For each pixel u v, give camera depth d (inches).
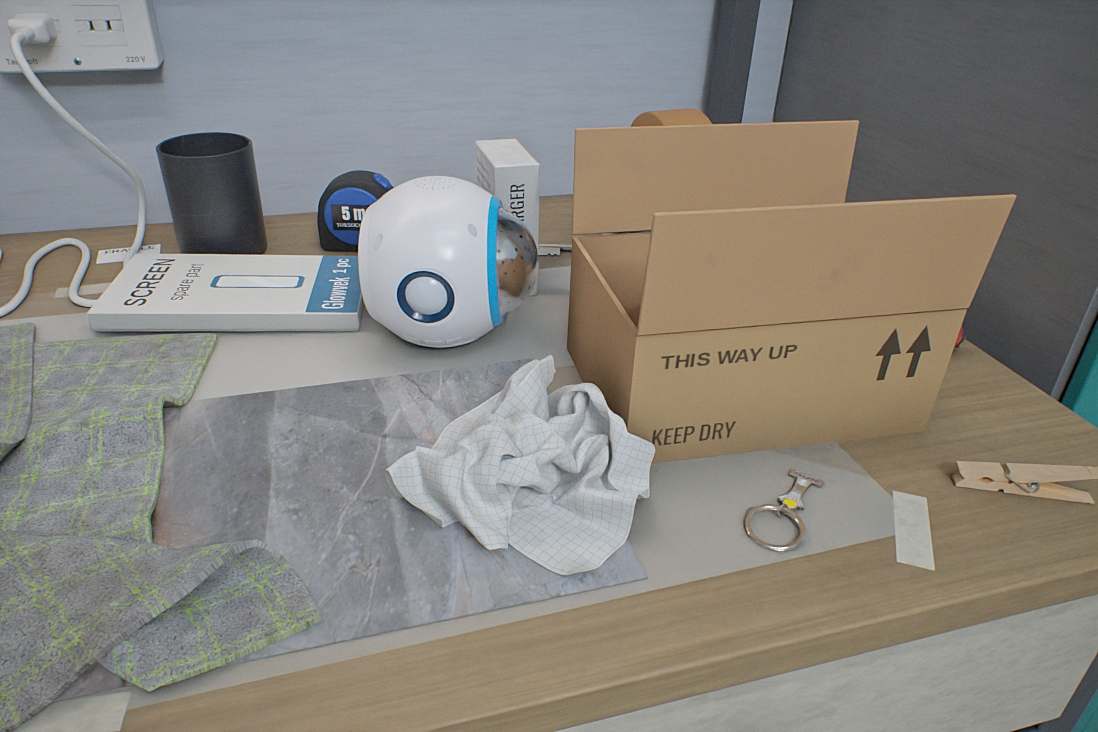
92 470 17.25
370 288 20.72
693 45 32.58
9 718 12.18
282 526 16.16
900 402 19.09
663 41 32.14
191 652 13.21
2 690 12.43
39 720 12.37
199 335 22.49
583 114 32.75
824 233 15.83
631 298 22.25
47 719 12.39
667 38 32.13
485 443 15.97
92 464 17.42
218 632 13.64
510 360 22.12
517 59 30.86
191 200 25.45
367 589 14.80
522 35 30.45
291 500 16.83
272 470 17.66
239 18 27.47
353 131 30.48
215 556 14.07
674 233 15.07
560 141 33.06
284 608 14.16
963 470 17.73
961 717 18.35
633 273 21.85
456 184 20.91
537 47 30.84
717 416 18.05
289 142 30.02
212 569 13.92
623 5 30.96
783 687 15.44
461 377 21.20
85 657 12.70
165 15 26.81
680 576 15.37
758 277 16.13
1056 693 19.16
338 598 14.59
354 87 29.68
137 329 22.45
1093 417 23.34
